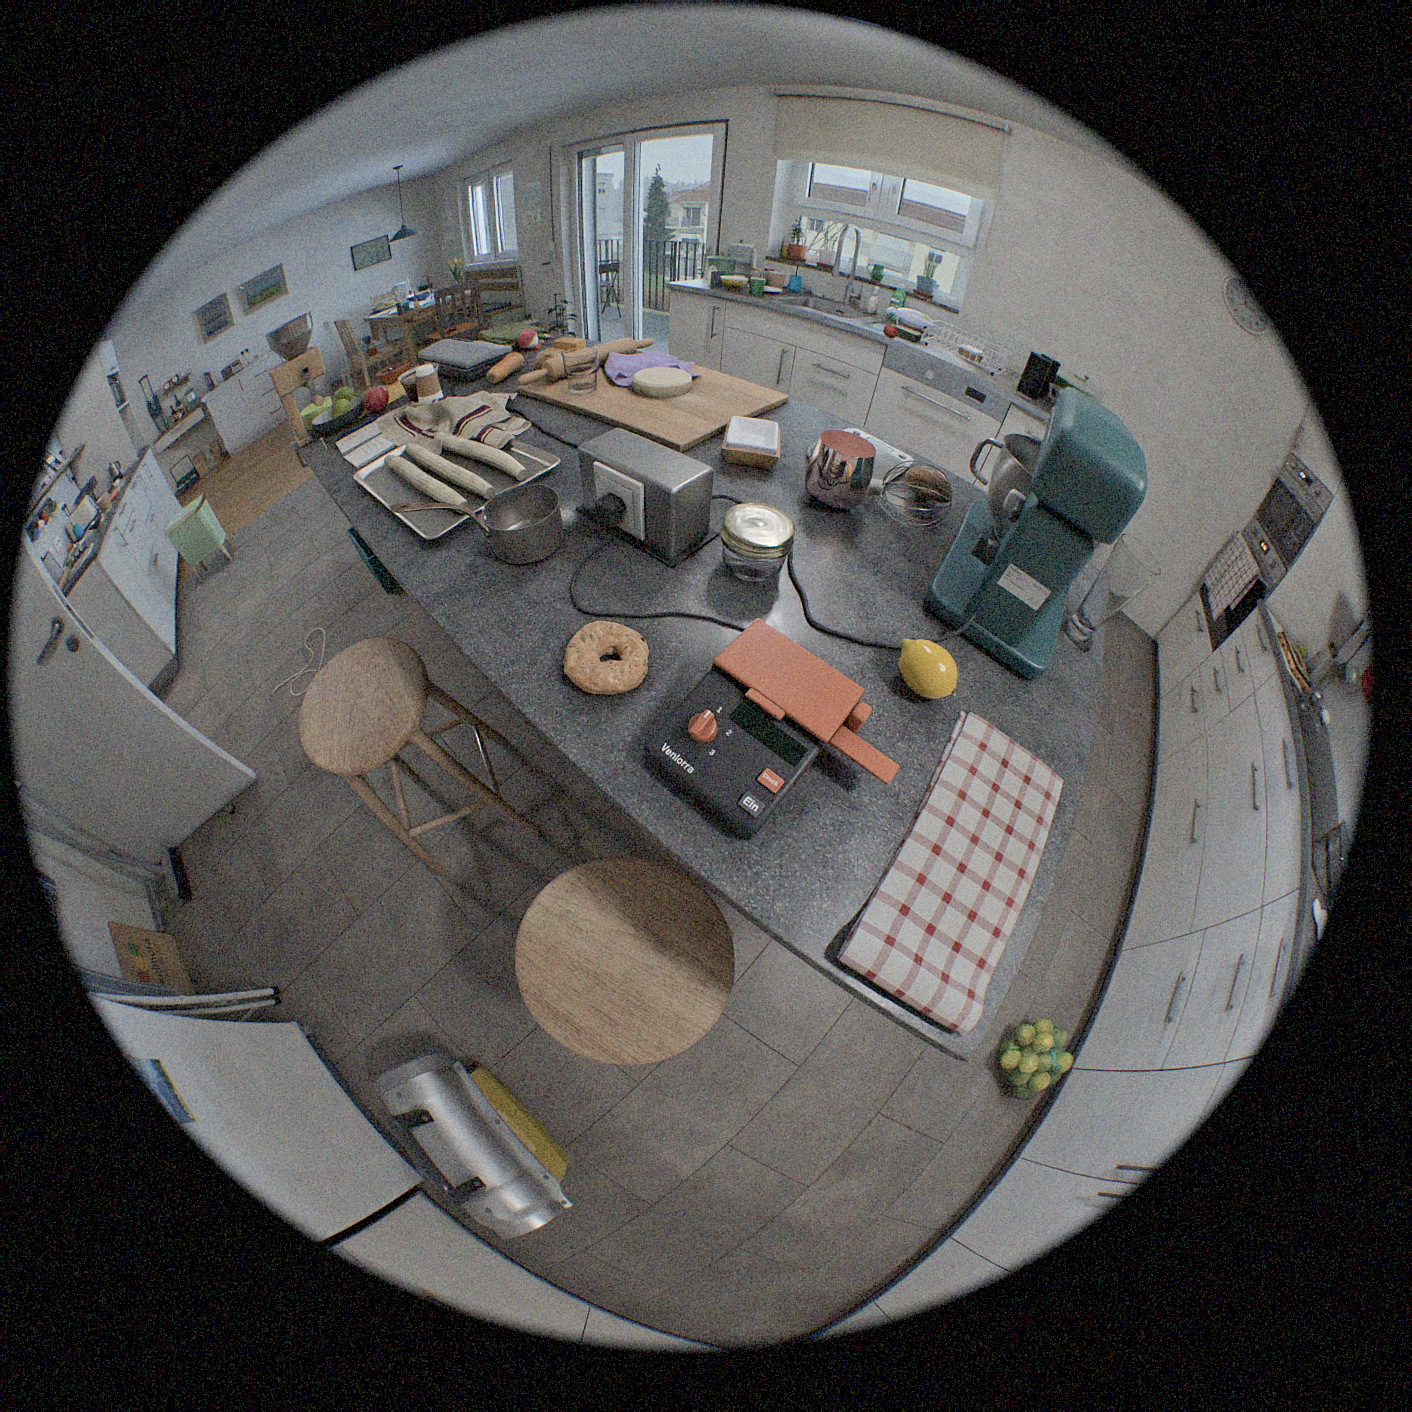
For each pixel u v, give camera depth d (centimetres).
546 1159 62.4
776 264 199.2
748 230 190.0
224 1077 32.2
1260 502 86.8
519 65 52.5
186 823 99.8
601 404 84.1
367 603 172.3
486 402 83.3
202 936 83.4
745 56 60.2
